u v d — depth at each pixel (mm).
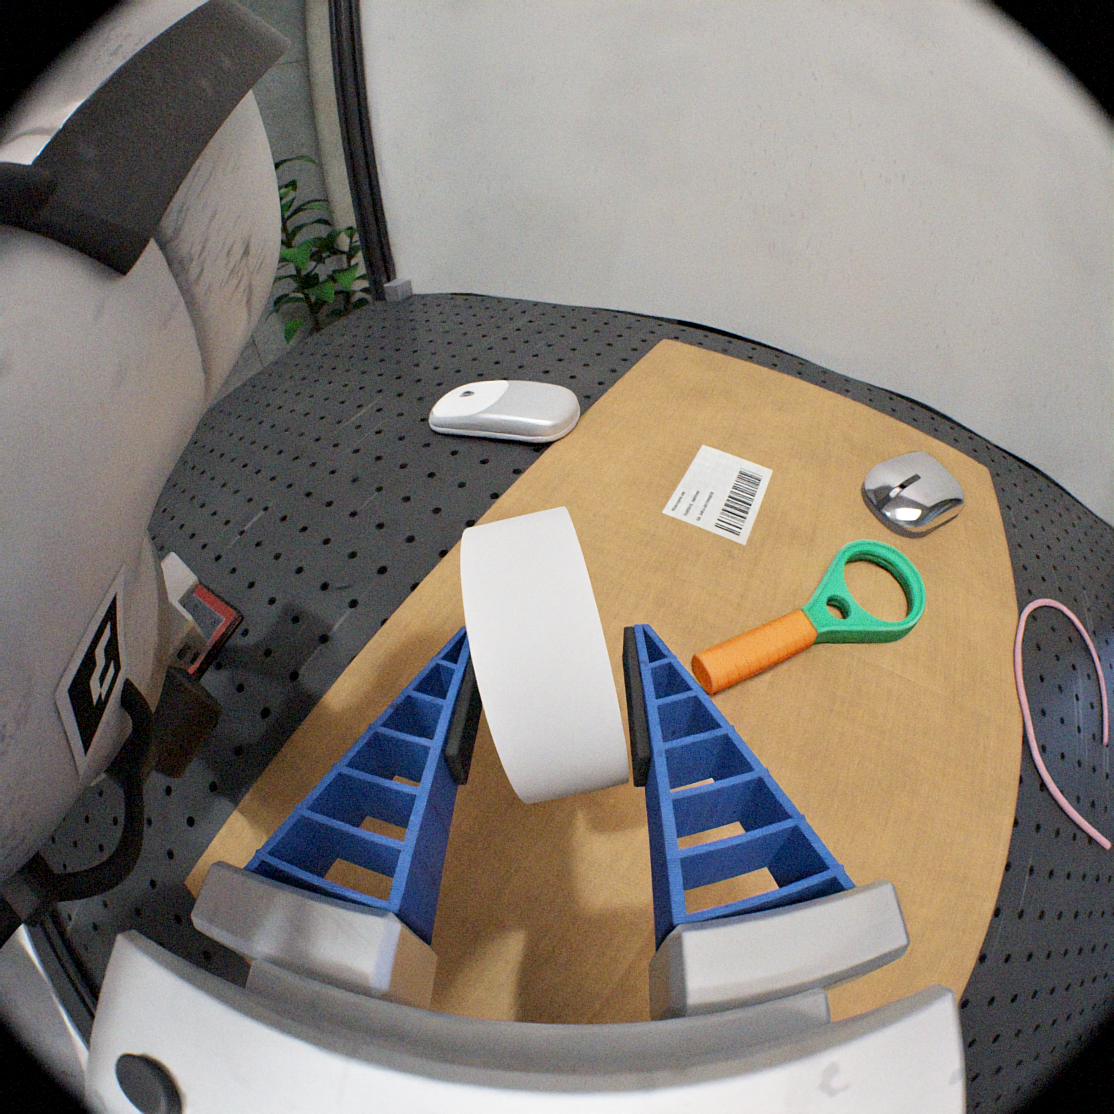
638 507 266
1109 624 178
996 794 136
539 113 314
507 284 509
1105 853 76
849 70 146
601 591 231
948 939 98
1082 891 71
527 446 314
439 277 546
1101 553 225
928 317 298
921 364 337
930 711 173
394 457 317
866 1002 92
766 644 190
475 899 144
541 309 487
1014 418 293
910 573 213
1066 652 176
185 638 103
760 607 220
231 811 163
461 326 468
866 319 334
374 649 215
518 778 71
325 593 243
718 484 277
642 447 302
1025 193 126
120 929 103
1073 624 188
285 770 175
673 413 327
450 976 122
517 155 366
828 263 317
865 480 263
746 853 52
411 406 361
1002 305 230
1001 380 280
